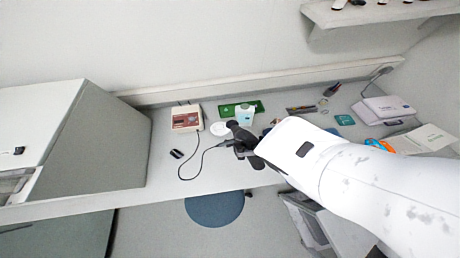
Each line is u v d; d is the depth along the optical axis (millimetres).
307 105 732
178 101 773
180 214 1227
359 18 337
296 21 453
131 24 395
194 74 612
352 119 687
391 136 590
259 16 423
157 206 1270
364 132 657
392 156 102
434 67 591
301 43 537
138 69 545
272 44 523
